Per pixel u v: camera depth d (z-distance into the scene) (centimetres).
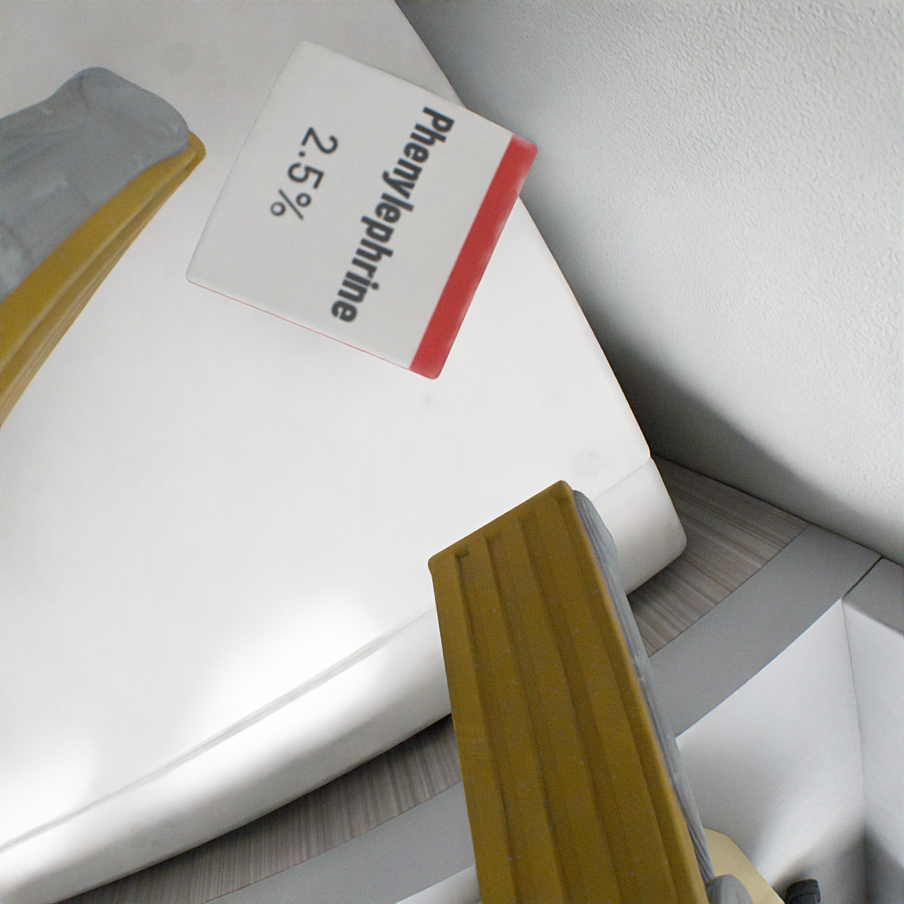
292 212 6.3
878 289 9.5
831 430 13.4
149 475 13.7
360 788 17.0
